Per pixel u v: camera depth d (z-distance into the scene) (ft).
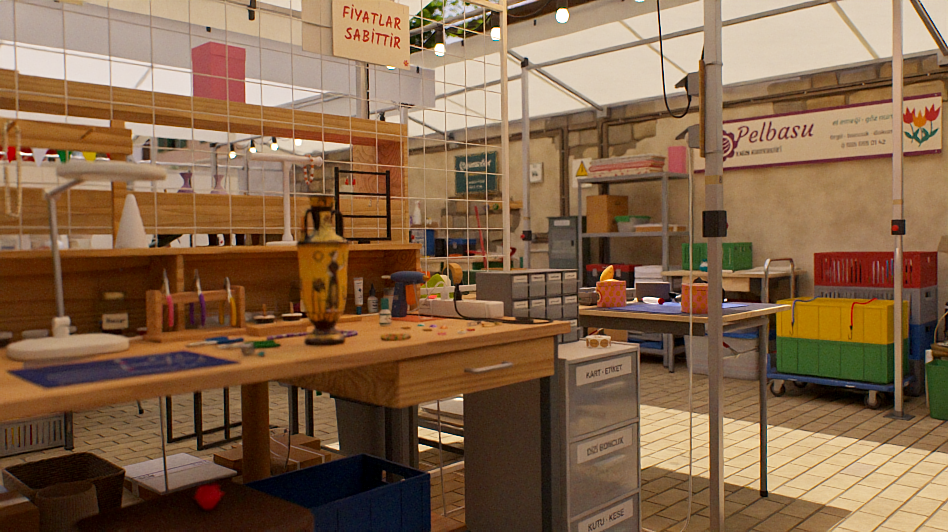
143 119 6.654
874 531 8.021
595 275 19.794
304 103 19.854
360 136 7.939
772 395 14.940
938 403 12.729
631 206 20.700
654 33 16.482
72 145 5.506
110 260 5.781
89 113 6.316
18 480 6.941
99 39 11.504
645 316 8.397
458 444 11.676
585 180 19.859
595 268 19.823
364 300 7.504
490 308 6.447
